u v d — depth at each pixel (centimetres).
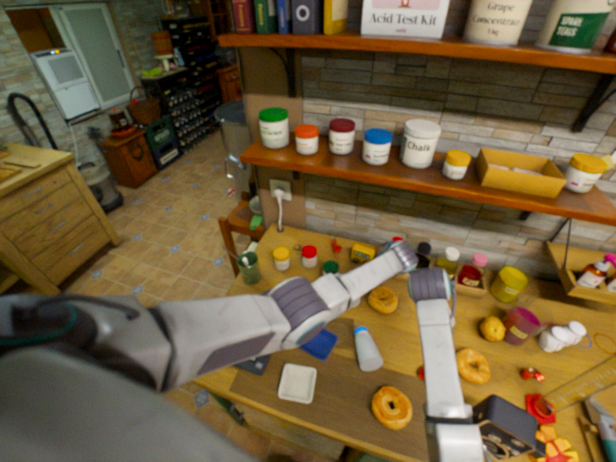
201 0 334.7
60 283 196.6
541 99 59.9
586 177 56.9
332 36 49.2
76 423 8.5
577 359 68.4
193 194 288.0
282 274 93.5
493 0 42.2
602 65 38.8
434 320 42.8
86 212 196.3
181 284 197.7
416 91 68.2
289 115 83.1
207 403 137.6
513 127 65.8
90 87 251.3
